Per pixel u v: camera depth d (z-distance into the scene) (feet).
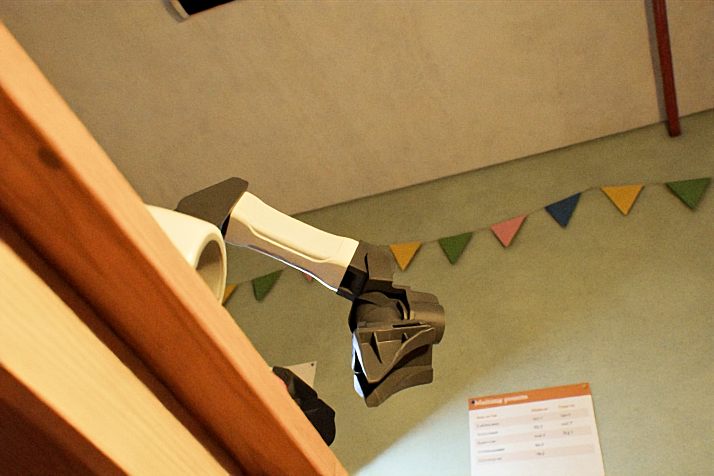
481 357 7.375
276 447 2.359
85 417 1.849
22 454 2.475
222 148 9.435
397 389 3.113
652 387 6.539
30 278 1.779
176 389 2.179
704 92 8.455
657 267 7.366
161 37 8.446
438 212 9.064
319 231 3.668
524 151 9.136
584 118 8.766
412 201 9.384
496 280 7.984
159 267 1.843
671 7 7.822
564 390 6.806
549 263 7.882
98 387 1.911
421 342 3.153
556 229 8.175
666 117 8.696
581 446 6.398
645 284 7.280
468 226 8.706
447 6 7.944
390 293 3.602
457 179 9.356
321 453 2.483
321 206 9.979
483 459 6.632
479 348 7.457
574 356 7.011
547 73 8.399
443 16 8.021
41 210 1.725
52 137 1.594
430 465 6.781
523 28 8.057
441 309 3.542
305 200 9.927
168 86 8.873
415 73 8.504
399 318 3.404
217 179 9.790
